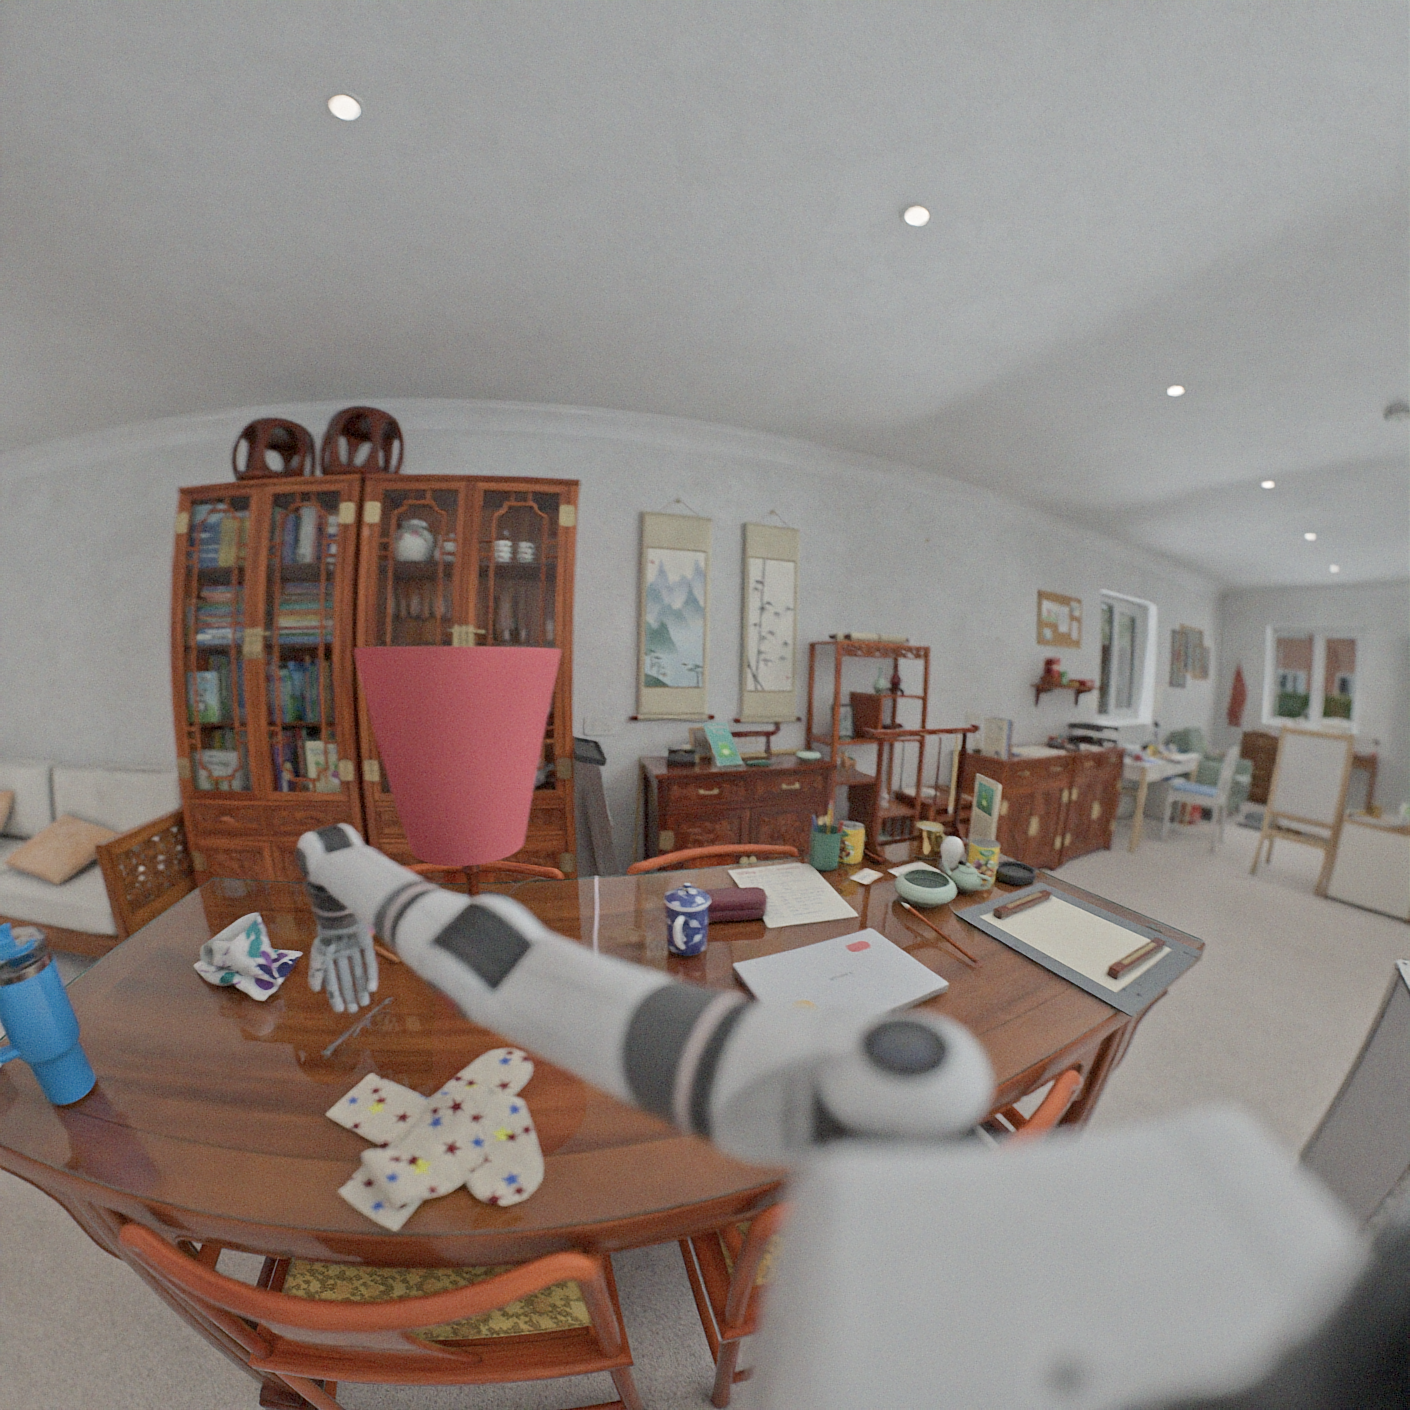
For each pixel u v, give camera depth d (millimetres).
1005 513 3007
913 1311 65
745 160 784
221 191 551
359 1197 302
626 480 2273
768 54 507
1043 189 706
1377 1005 880
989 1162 107
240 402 1504
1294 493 1723
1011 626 3128
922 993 685
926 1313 64
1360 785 2844
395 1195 309
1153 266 809
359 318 1212
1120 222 716
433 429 1952
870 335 1456
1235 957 1567
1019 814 2707
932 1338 57
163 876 1336
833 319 1391
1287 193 383
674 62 530
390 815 1734
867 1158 117
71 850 1150
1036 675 3256
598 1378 466
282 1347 226
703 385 1887
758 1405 57
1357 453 1128
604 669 2332
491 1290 253
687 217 975
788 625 2575
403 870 444
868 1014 238
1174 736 3948
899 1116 171
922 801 2617
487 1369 304
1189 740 3814
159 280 713
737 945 895
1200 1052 1114
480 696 741
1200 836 3167
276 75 341
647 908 1035
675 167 808
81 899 1021
